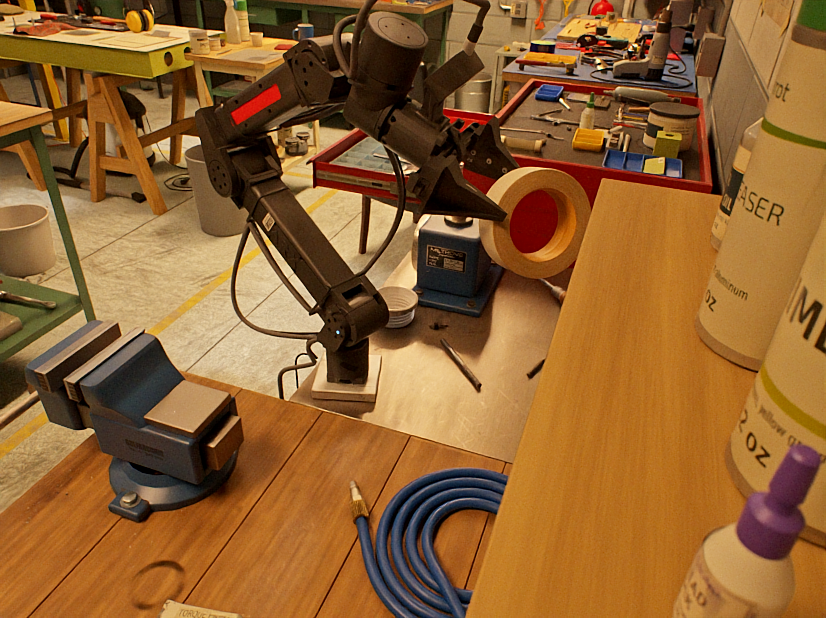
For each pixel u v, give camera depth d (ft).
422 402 2.883
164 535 2.044
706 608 0.567
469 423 2.775
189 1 17.219
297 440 2.425
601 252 1.329
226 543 2.030
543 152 4.265
